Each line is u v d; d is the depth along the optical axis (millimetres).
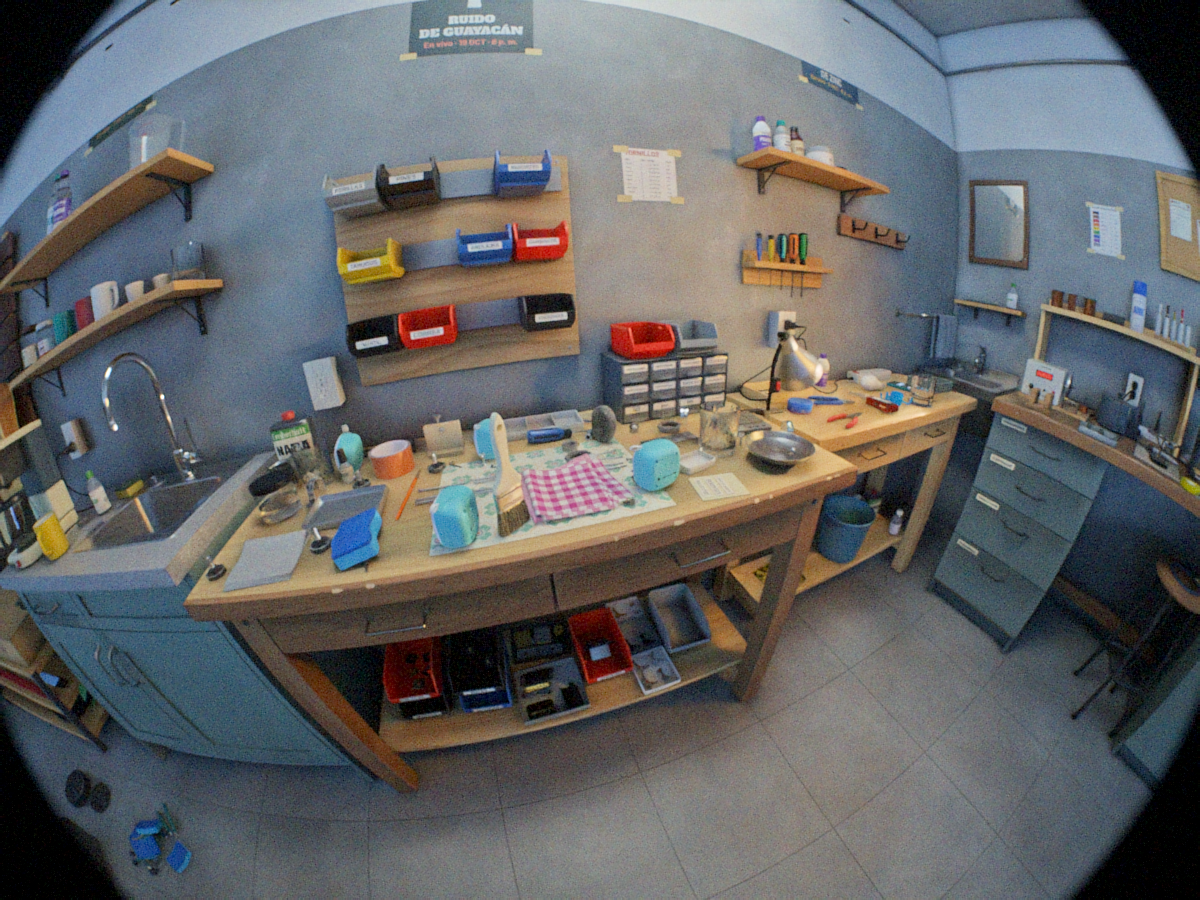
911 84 856
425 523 560
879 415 913
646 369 868
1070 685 572
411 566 466
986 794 456
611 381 926
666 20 642
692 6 630
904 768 659
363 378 800
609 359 911
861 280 1137
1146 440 469
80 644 320
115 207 334
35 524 243
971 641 961
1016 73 511
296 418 698
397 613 508
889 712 841
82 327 376
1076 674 584
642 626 1134
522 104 674
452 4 504
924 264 1212
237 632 492
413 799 729
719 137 822
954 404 983
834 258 1069
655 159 809
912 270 1201
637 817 713
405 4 469
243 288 633
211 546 486
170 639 427
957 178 1100
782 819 643
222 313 631
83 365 467
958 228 1208
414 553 491
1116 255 485
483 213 744
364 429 859
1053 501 706
